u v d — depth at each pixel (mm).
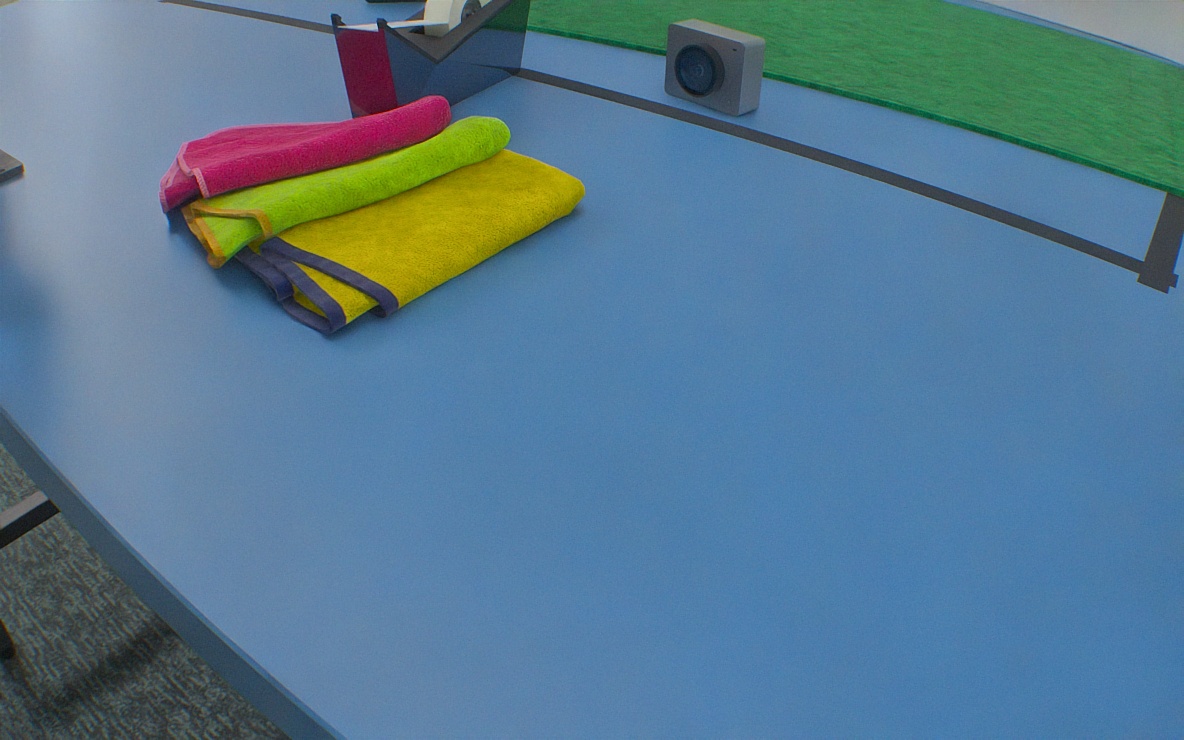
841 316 393
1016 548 281
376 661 238
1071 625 253
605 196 479
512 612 255
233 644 238
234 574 258
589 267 417
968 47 780
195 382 334
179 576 255
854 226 465
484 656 242
